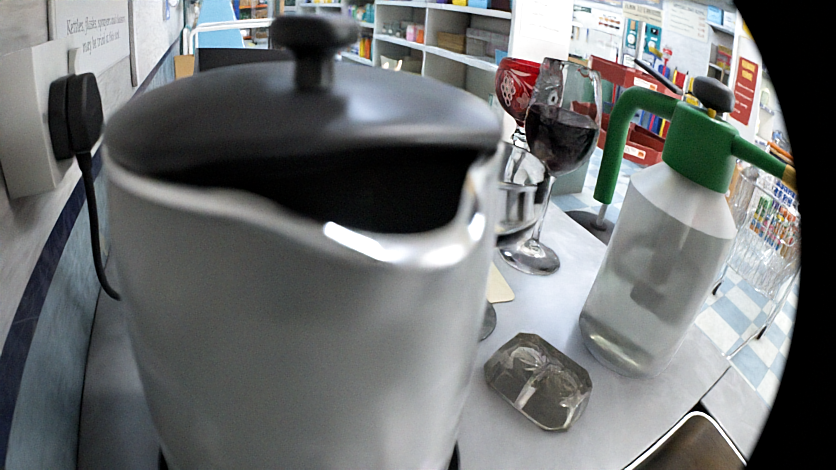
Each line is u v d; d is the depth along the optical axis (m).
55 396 0.220
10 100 0.168
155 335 0.100
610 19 3.661
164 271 0.087
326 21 0.088
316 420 0.096
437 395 0.112
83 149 0.209
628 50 3.584
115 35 0.473
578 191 2.787
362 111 0.092
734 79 2.106
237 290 0.081
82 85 0.197
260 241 0.072
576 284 0.401
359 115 0.091
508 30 2.471
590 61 1.802
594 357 0.310
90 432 0.239
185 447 0.121
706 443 0.227
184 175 0.084
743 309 1.582
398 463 0.117
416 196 0.183
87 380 0.279
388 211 0.200
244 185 0.196
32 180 0.196
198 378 0.098
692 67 2.778
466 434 0.257
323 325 0.081
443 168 0.162
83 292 0.326
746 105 2.053
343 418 0.096
